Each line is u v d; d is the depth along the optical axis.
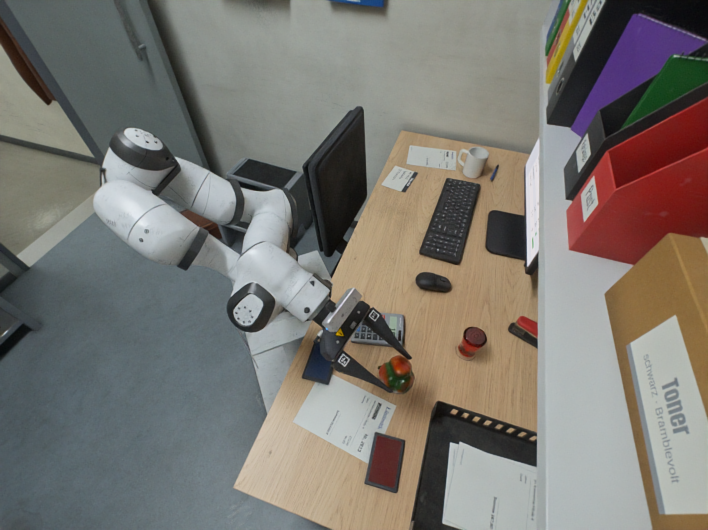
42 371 1.646
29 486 1.361
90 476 1.385
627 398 0.379
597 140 0.524
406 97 1.529
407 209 1.285
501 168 1.451
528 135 1.488
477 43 1.295
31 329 1.780
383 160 1.814
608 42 0.611
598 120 0.542
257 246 0.645
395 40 1.374
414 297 1.044
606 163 0.473
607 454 0.349
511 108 1.428
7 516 1.302
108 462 1.417
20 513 1.308
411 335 0.966
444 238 1.174
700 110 0.415
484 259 1.141
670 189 0.408
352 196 1.402
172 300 1.902
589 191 0.502
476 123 1.519
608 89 0.638
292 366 0.904
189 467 1.410
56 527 1.284
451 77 1.411
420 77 1.449
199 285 1.967
